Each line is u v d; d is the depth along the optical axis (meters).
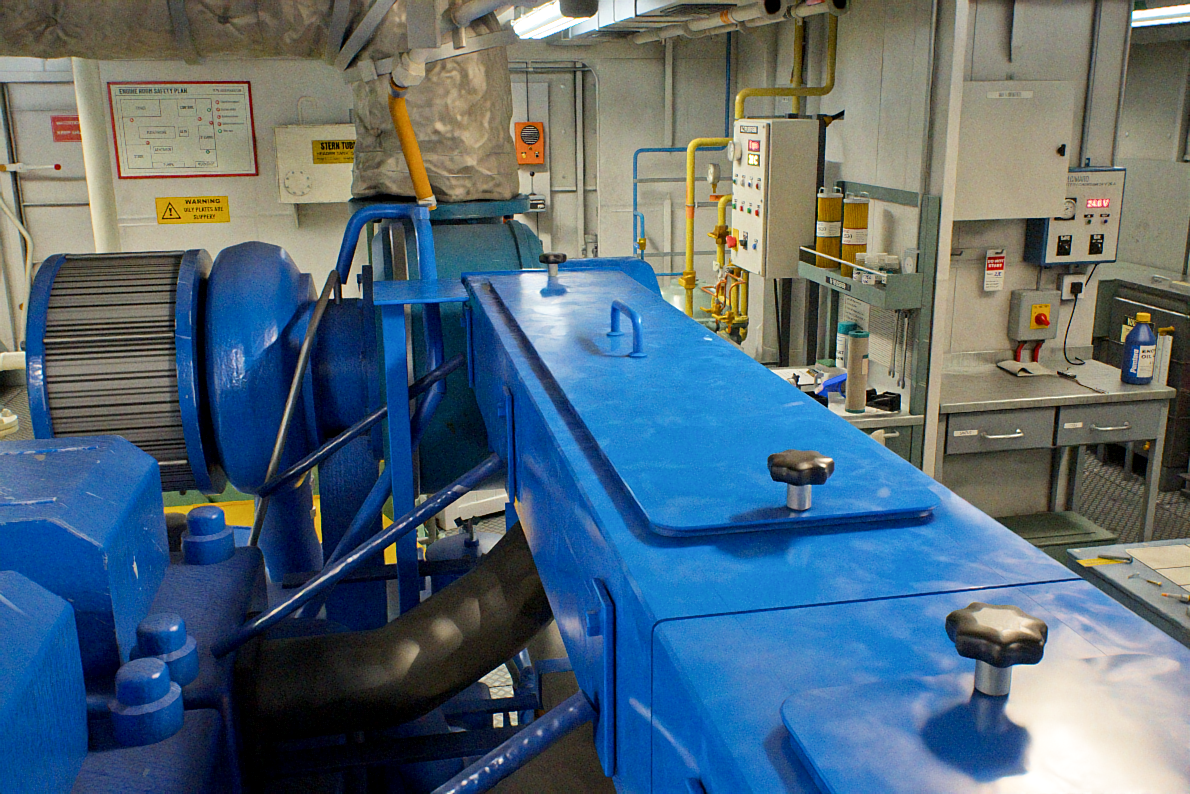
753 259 4.076
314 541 2.085
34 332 1.618
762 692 0.463
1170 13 3.985
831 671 0.479
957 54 3.109
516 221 1.871
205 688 1.027
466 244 1.782
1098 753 0.401
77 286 1.683
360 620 1.822
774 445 0.762
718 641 0.507
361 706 1.118
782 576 0.575
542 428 0.866
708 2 3.192
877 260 3.427
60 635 0.868
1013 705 0.433
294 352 1.709
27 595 0.873
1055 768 0.392
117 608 1.048
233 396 1.658
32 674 0.799
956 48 3.104
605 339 1.107
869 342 3.714
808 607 0.540
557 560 0.828
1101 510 4.923
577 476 0.734
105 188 4.181
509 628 1.150
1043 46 3.625
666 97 5.621
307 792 1.152
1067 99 3.389
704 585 0.565
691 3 3.219
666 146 5.690
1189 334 4.932
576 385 0.929
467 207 1.925
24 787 0.767
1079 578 0.570
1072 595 0.550
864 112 3.683
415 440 1.533
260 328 1.668
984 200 3.421
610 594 0.627
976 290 3.804
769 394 0.894
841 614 0.532
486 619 1.145
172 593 1.222
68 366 1.627
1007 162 3.404
